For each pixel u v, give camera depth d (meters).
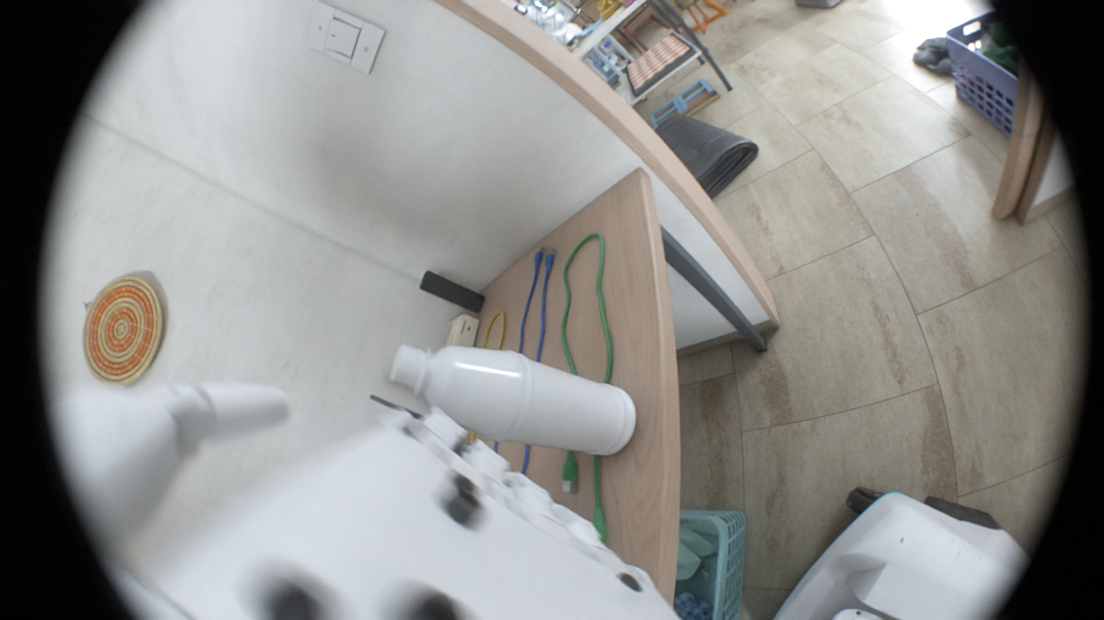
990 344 0.250
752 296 0.673
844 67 0.712
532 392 0.187
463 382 0.168
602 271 0.379
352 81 0.278
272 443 0.384
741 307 0.723
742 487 0.690
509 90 0.316
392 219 0.537
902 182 0.519
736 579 0.506
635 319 0.304
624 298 0.329
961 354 0.319
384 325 0.638
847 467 0.487
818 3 0.790
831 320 0.660
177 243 0.301
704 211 0.477
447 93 0.316
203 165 0.325
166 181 0.270
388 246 0.615
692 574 0.644
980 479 0.183
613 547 0.211
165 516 0.154
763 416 0.735
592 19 2.910
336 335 0.551
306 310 0.515
